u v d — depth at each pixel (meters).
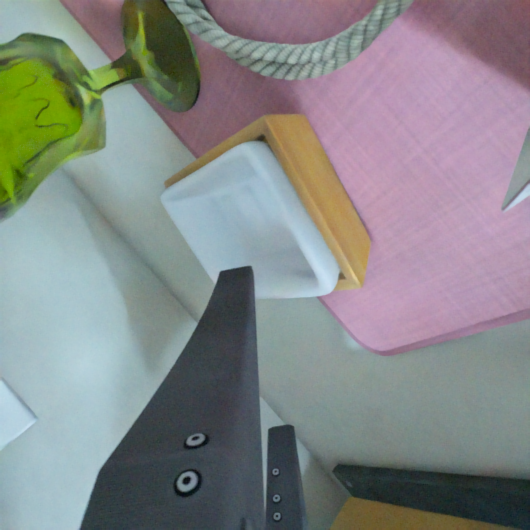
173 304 0.543
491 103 0.170
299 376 0.435
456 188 0.201
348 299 0.302
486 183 0.190
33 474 0.434
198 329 0.109
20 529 0.416
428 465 0.369
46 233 0.514
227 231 0.305
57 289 0.498
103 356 0.493
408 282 0.255
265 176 0.207
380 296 0.279
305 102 0.229
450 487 0.342
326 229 0.219
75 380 0.475
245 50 0.220
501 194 0.188
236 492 0.059
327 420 0.452
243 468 0.066
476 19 0.157
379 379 0.343
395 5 0.158
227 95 0.265
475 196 0.197
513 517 0.308
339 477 0.488
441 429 0.326
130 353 0.505
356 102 0.209
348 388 0.384
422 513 0.349
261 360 0.475
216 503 0.053
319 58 0.193
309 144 0.225
